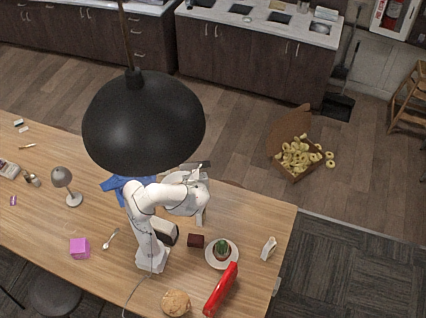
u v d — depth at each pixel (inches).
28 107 139.69
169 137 36.92
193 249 66.25
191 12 121.56
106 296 60.10
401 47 123.88
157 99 36.88
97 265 63.60
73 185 74.16
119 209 71.00
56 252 64.71
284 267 101.31
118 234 67.65
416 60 125.53
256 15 121.08
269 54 123.32
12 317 88.57
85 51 150.93
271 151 118.54
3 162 77.21
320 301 95.01
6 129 83.85
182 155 38.46
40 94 144.52
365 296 95.52
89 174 76.00
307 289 97.22
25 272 97.31
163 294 60.83
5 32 158.97
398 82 136.56
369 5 116.99
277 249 66.49
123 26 30.98
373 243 105.79
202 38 128.08
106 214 70.21
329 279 98.96
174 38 140.03
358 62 137.30
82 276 62.12
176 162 38.40
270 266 64.42
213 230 68.73
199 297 60.70
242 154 126.15
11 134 82.82
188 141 38.42
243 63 130.64
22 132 83.24
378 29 115.07
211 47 129.96
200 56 135.21
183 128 37.86
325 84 124.34
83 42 146.80
